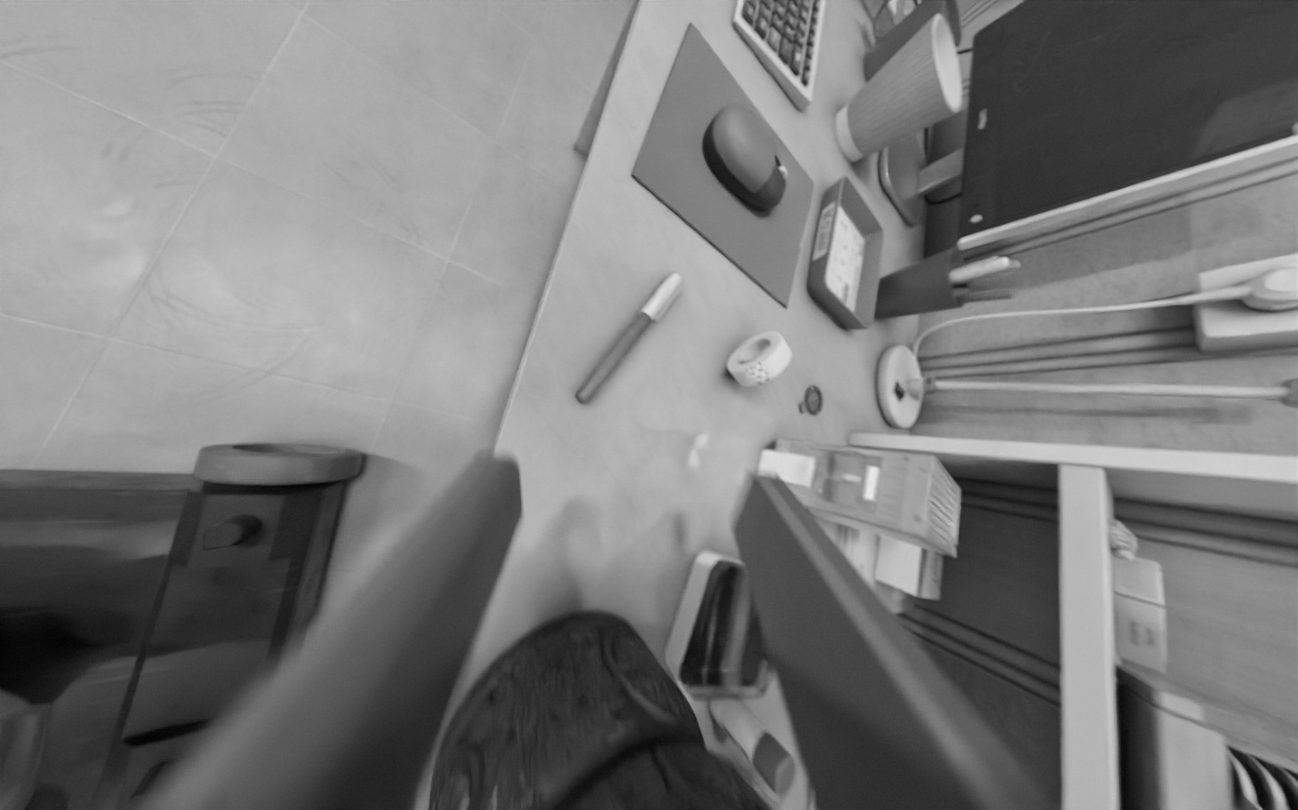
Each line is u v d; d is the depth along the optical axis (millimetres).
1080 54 400
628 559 236
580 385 219
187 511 459
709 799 111
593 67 1047
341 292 693
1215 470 215
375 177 730
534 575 199
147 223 557
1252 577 295
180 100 581
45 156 506
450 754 158
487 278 853
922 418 543
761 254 329
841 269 418
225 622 473
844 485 258
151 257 558
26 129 498
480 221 848
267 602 496
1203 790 205
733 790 119
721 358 296
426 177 784
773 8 339
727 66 313
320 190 679
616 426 233
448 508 51
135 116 554
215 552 457
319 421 668
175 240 573
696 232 283
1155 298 384
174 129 576
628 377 240
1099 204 347
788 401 352
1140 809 225
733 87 313
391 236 743
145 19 562
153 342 557
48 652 407
